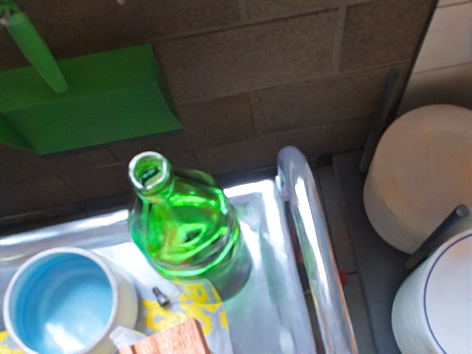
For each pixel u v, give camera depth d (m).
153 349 0.448
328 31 0.905
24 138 0.851
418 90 1.167
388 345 1.218
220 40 0.874
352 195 1.294
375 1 0.856
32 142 0.868
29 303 0.588
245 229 0.626
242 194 0.626
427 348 0.972
